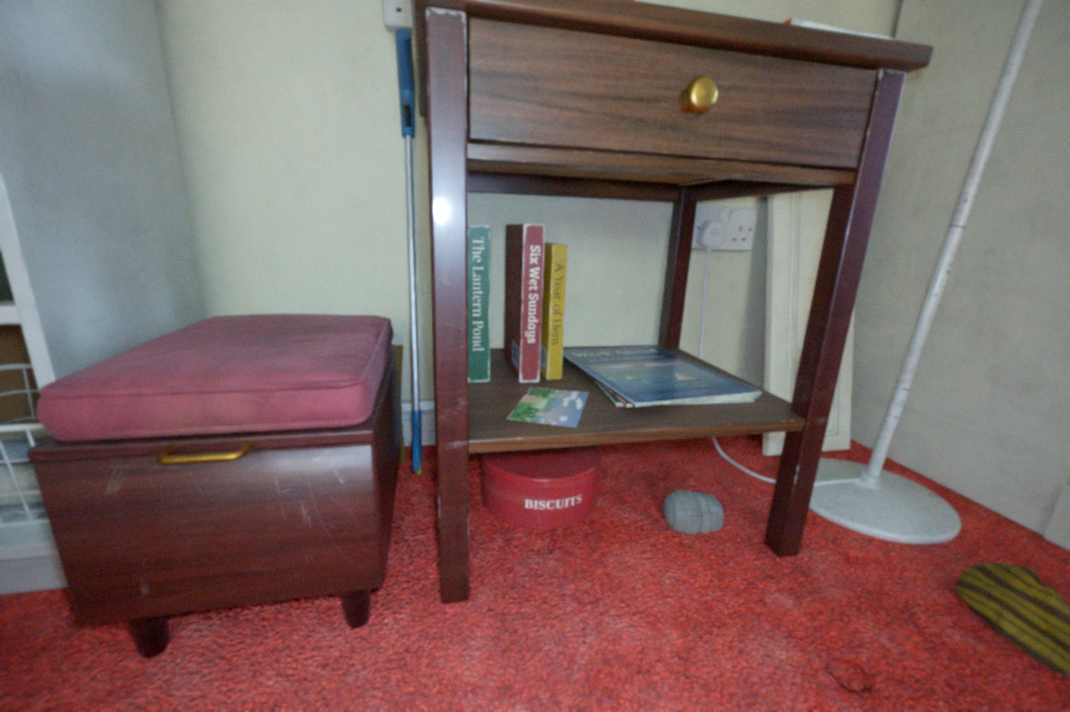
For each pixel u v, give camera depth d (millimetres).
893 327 944
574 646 502
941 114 846
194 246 782
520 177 812
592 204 907
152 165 653
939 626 545
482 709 433
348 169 800
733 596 580
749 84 461
